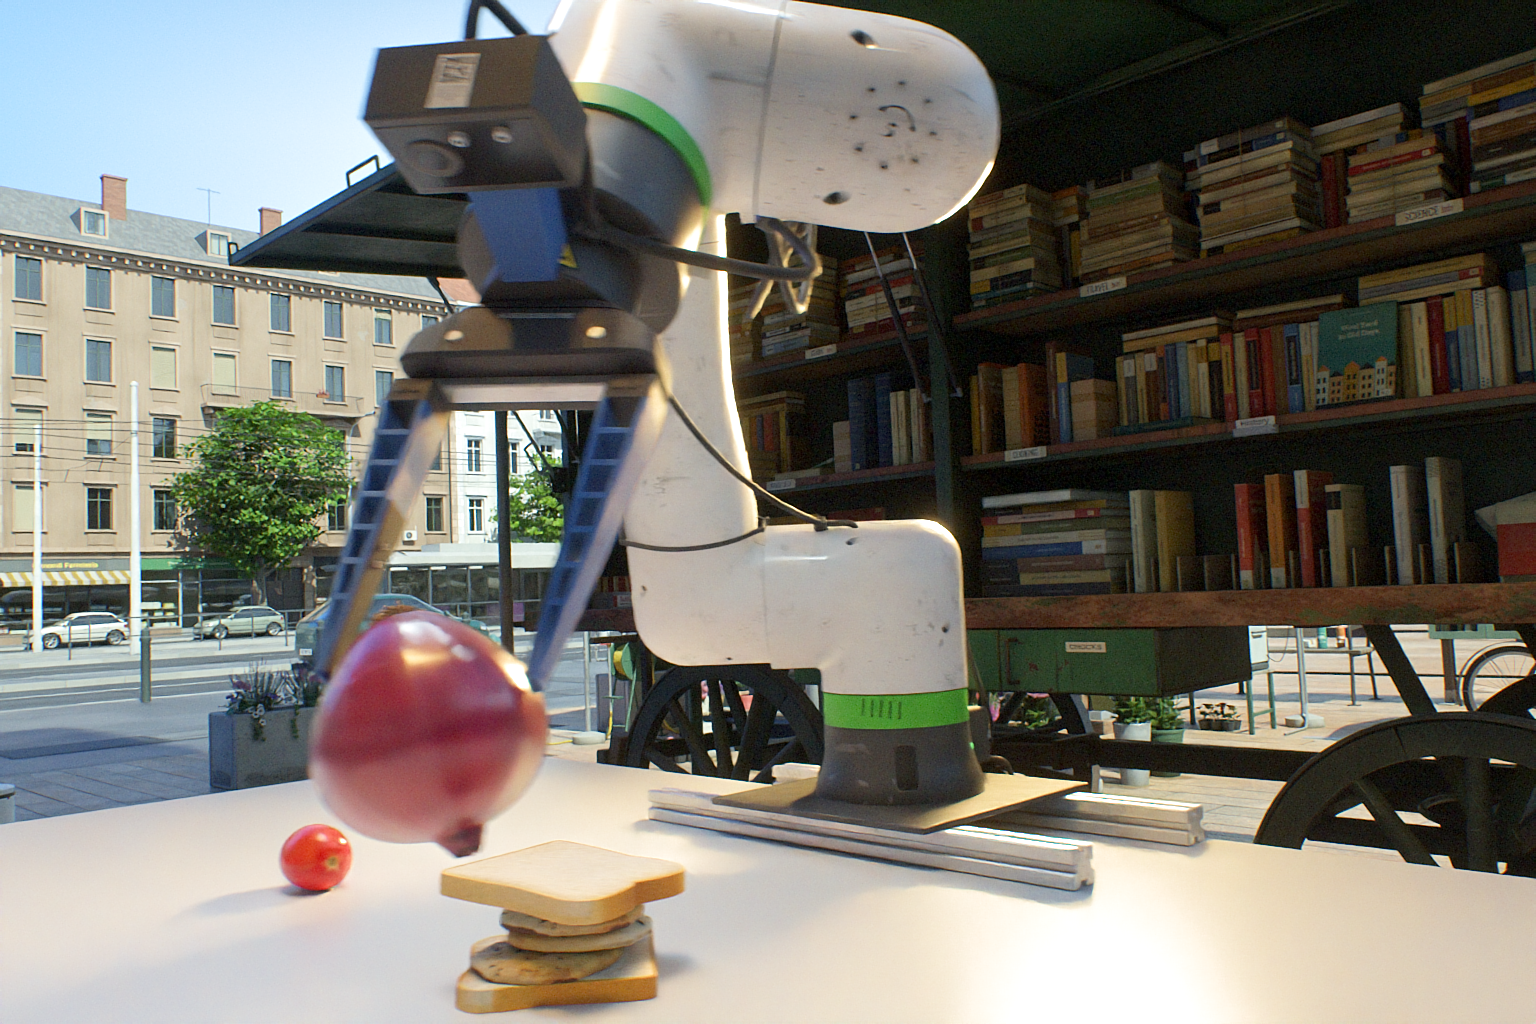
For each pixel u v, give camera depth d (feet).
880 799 3.423
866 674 3.489
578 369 1.543
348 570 1.412
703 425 3.445
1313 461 8.505
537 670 1.272
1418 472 7.548
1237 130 8.932
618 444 1.467
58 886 3.362
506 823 4.027
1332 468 8.413
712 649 3.603
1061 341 9.956
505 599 12.694
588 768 5.236
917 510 10.987
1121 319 9.485
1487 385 7.304
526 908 2.215
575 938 2.248
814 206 1.924
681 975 2.349
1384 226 7.282
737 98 1.818
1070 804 3.519
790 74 1.810
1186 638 7.974
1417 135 7.772
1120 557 8.824
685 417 3.223
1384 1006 2.028
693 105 1.781
